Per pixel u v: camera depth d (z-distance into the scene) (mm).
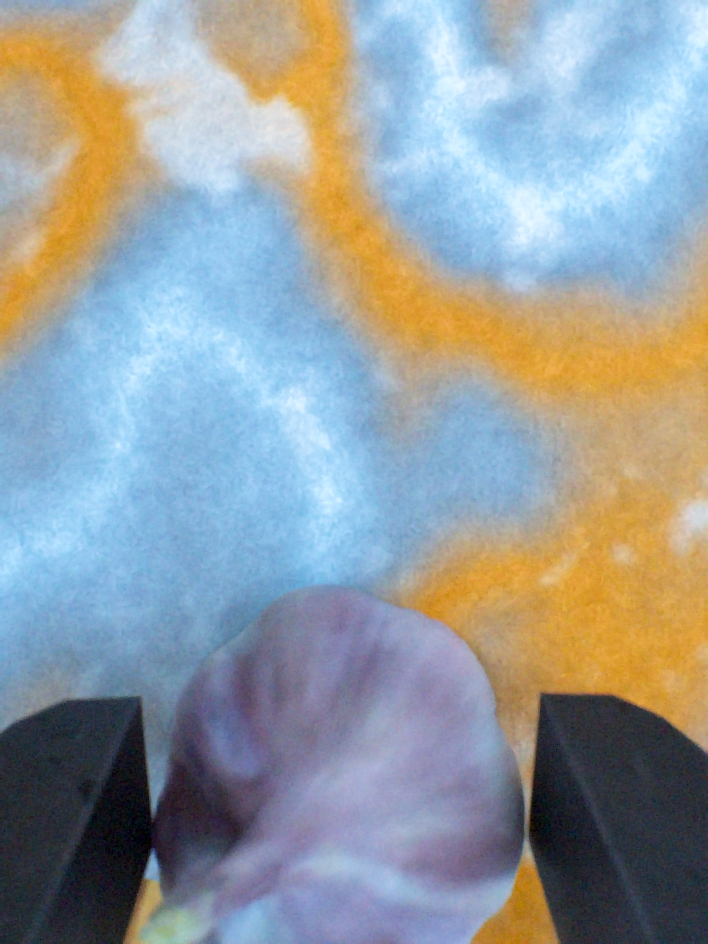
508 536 133
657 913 68
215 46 145
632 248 138
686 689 129
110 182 143
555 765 93
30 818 78
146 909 131
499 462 134
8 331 140
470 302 138
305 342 138
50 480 137
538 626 131
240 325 139
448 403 136
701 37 142
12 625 134
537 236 139
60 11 147
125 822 91
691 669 129
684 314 136
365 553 133
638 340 136
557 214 139
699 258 137
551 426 135
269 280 140
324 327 138
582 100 141
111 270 141
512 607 131
